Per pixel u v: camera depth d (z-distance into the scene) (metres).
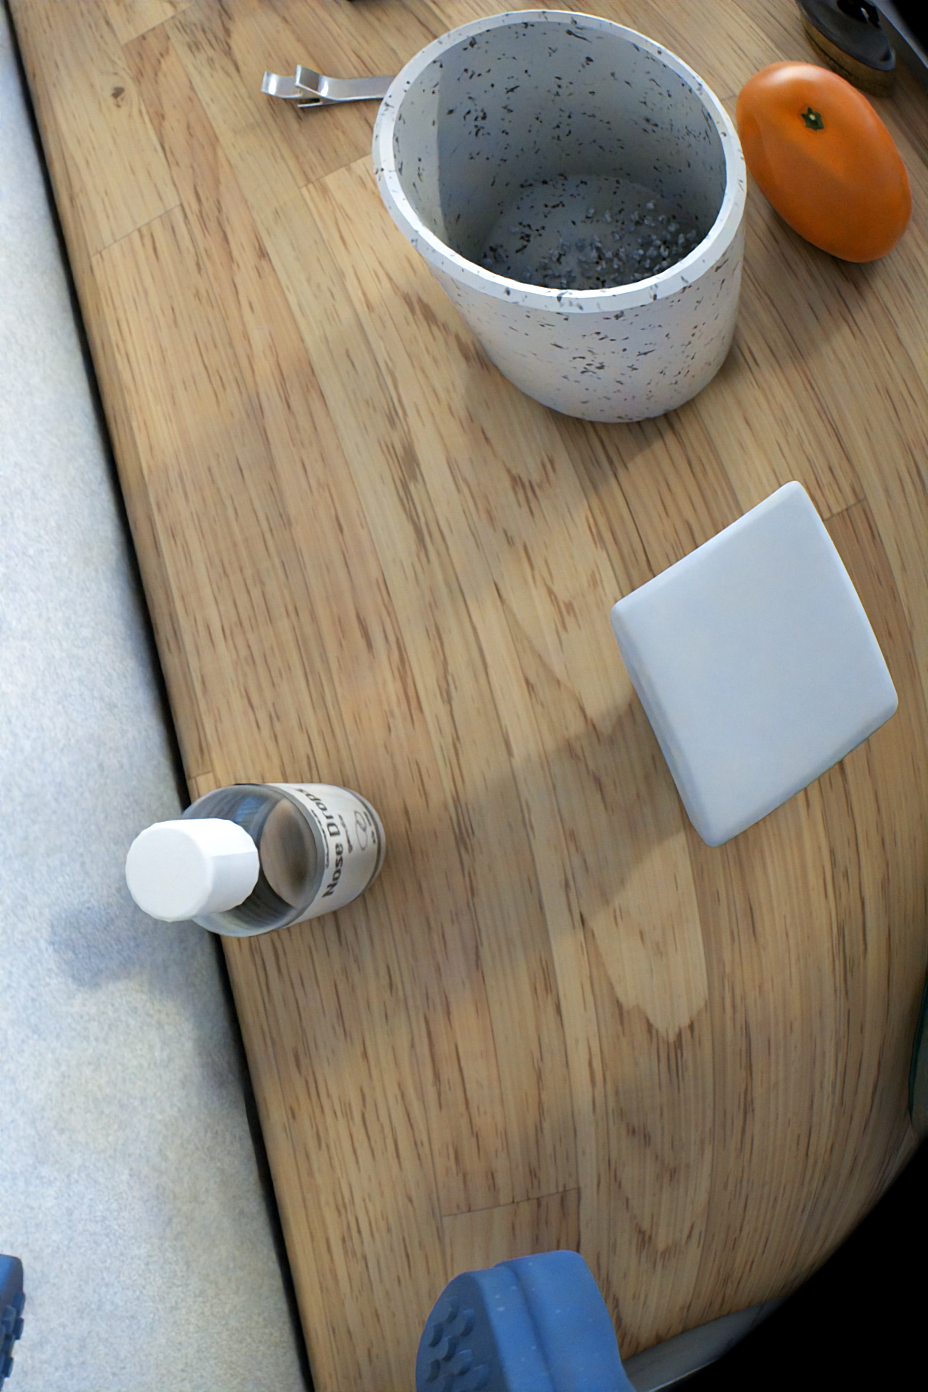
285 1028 0.238
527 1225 0.177
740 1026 0.160
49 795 0.229
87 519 0.298
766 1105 0.145
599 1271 0.155
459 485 0.242
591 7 0.230
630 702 0.203
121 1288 0.167
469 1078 0.203
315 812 0.201
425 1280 0.187
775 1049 0.150
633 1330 0.133
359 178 0.278
